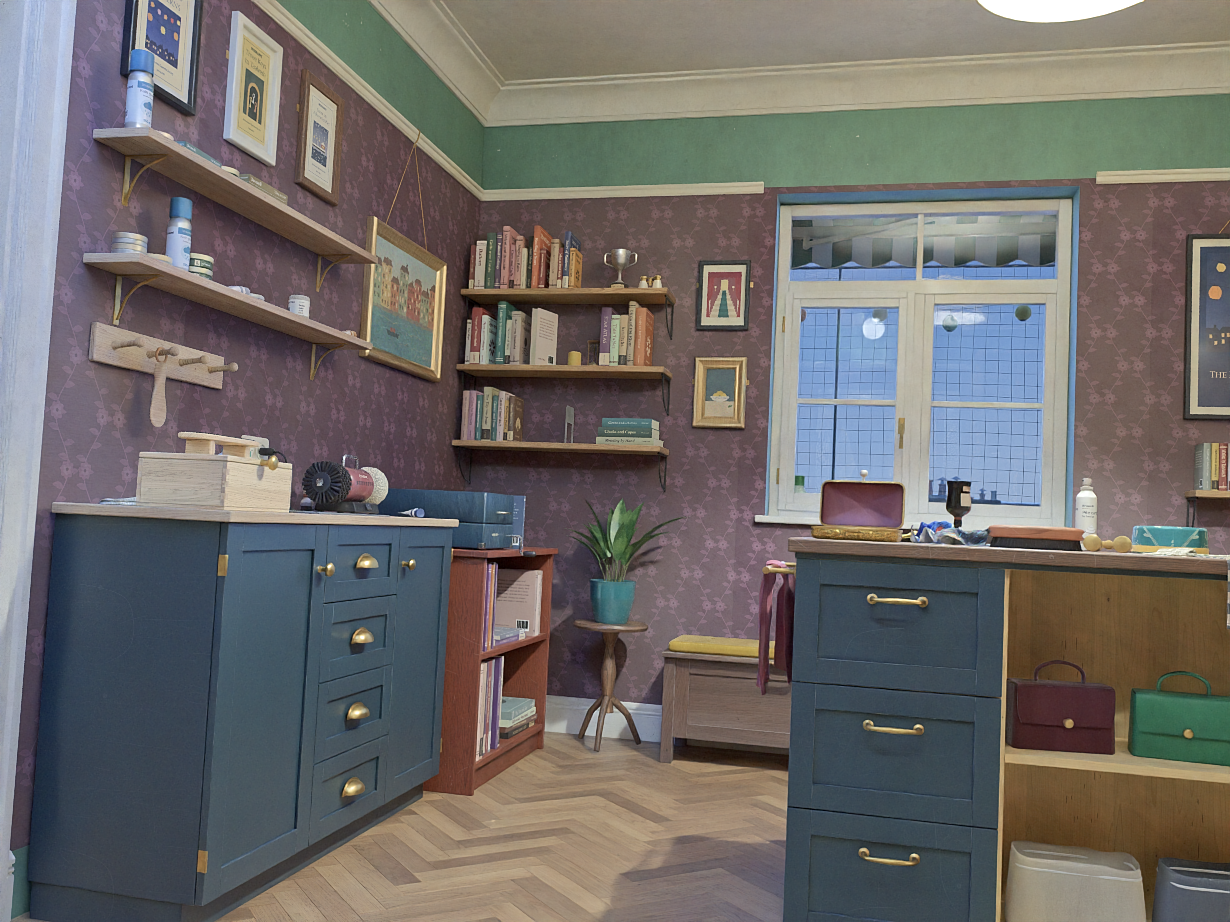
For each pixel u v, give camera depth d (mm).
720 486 4462
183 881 2184
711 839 3084
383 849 2849
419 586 3205
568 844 2971
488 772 3639
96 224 2438
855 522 2365
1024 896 2155
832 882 2170
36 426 2247
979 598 2133
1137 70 4138
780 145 4501
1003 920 2266
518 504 3897
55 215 2278
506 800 3403
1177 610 2340
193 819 2188
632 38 4200
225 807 2254
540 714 4198
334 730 2713
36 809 2278
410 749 3180
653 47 4270
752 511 4424
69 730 2272
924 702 2144
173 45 2665
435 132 4295
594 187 4656
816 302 4573
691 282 4551
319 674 2613
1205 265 4068
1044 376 4345
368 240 3730
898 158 4381
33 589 2289
